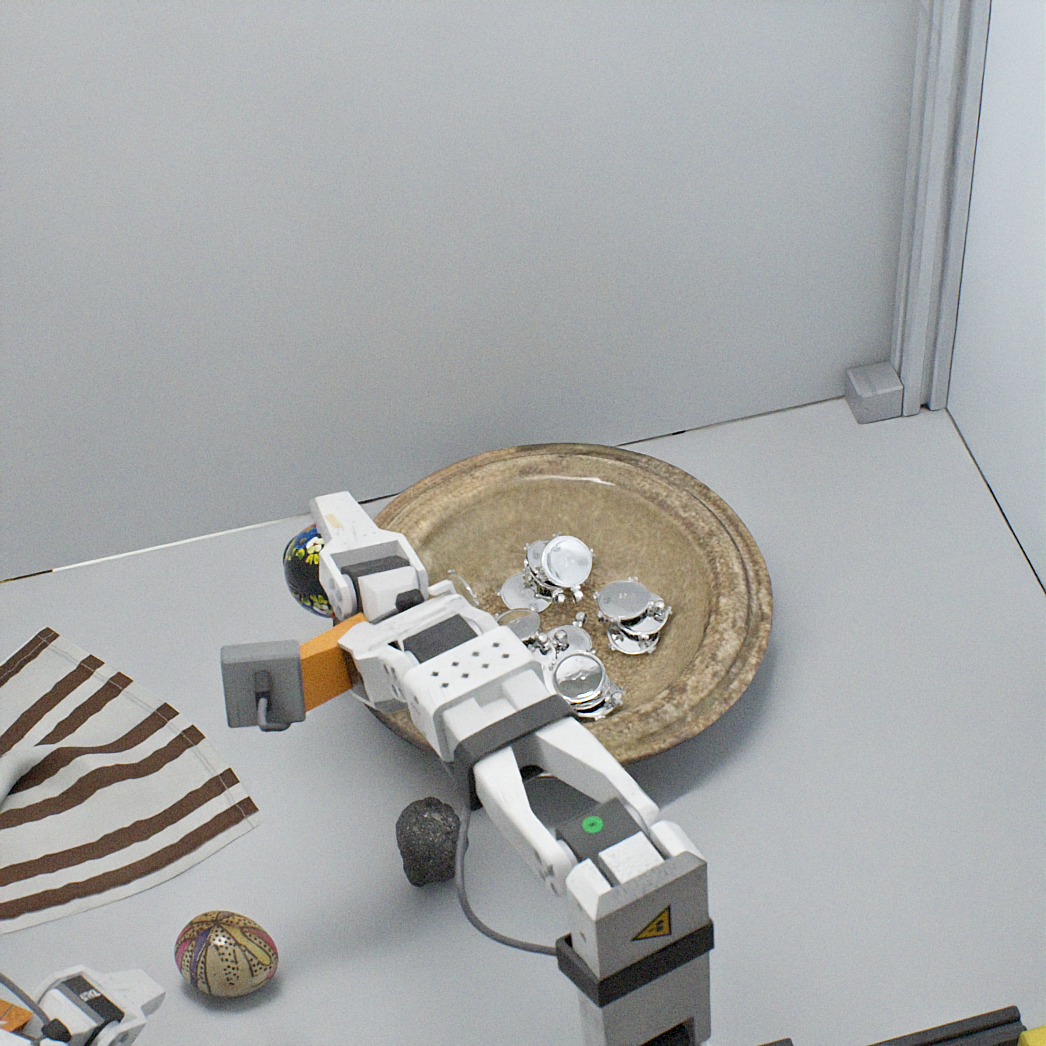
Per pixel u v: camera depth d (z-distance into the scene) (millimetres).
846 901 1193
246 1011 1167
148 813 1254
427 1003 1165
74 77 1134
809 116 1273
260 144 1194
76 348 1262
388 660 997
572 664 1273
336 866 1226
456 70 1191
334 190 1228
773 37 1226
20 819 1256
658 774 1256
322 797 1258
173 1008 1170
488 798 936
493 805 934
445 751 975
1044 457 1283
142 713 1303
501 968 1177
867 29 1238
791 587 1342
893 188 1329
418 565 1082
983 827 1219
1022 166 1218
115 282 1236
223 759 1278
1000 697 1278
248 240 1238
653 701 1225
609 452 1359
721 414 1432
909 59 1260
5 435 1296
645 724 1213
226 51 1146
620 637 1306
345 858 1229
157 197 1202
